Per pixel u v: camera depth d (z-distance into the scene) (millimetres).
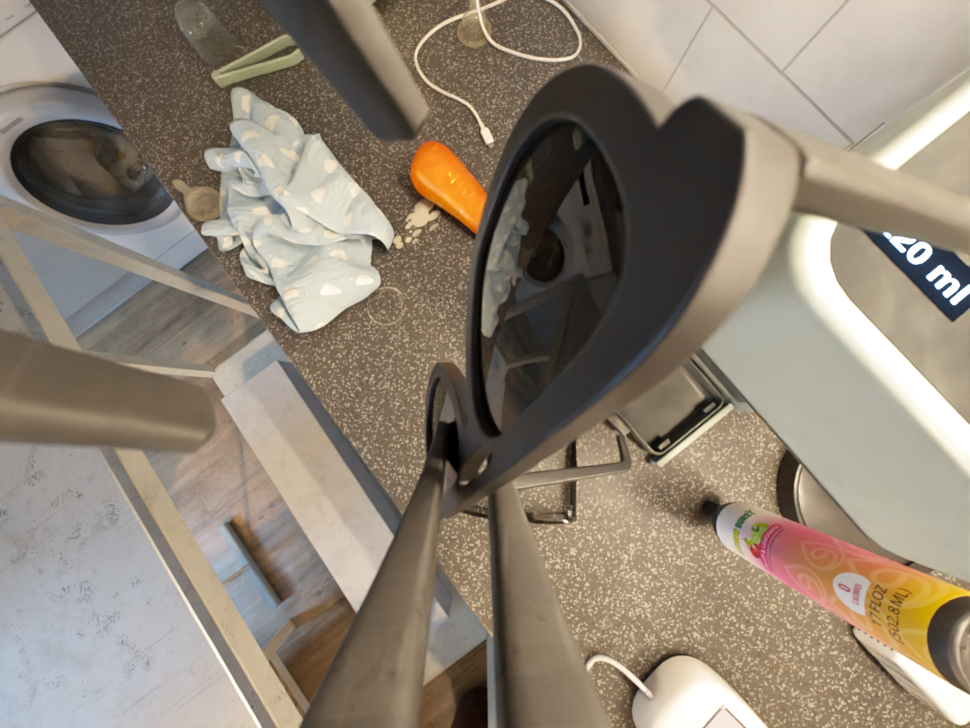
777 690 355
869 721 349
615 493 380
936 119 114
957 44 230
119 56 458
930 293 106
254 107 392
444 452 95
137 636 349
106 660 348
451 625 1023
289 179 369
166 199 1109
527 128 52
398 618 57
